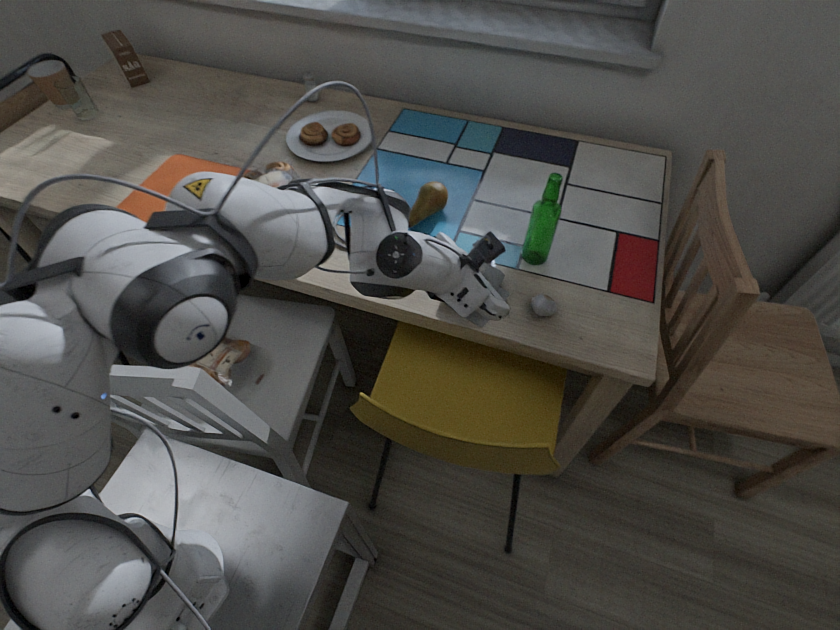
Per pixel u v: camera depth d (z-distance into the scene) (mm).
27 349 373
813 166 1211
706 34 1069
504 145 1316
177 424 1021
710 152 999
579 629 1262
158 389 739
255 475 889
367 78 1453
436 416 1154
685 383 1031
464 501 1461
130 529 534
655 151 1288
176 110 1452
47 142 1365
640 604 1293
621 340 934
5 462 400
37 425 394
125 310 378
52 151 1339
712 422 1137
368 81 1460
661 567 1345
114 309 381
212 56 1589
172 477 890
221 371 1164
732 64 1097
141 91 1522
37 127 1411
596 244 1087
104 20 1627
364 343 1809
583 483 1486
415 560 1367
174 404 1179
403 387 1190
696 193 1059
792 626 1257
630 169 1244
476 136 1343
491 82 1328
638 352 917
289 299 1942
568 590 1316
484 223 1134
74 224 436
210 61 1608
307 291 1145
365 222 743
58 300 408
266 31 1445
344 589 1208
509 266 1052
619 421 1605
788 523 1406
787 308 1317
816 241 1368
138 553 502
